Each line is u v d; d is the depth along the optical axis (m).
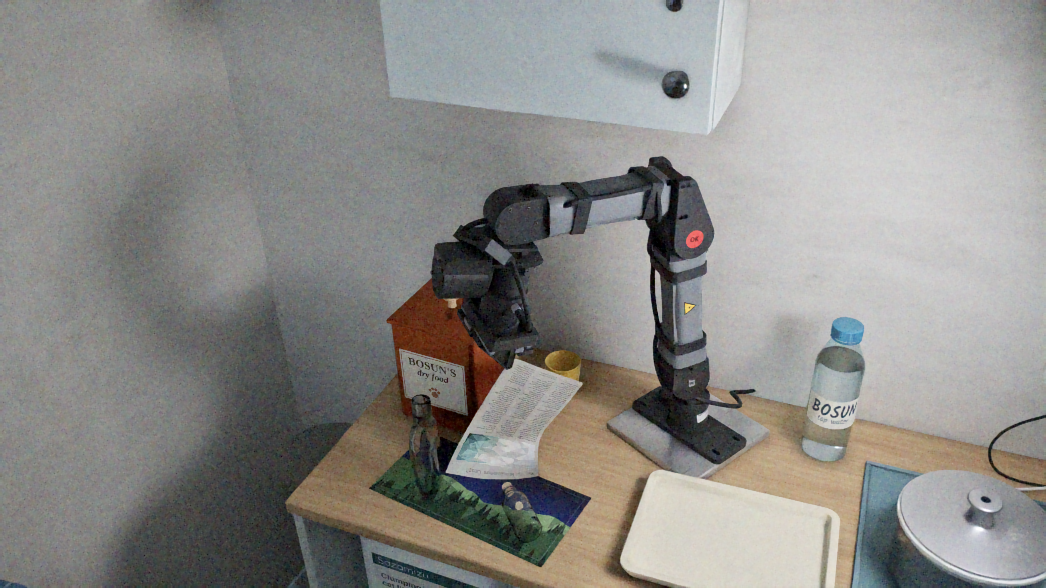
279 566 2.075
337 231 1.690
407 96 1.221
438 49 1.164
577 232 1.116
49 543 1.418
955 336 1.303
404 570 1.439
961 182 1.189
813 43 1.174
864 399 1.419
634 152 1.358
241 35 1.543
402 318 1.372
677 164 1.340
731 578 1.161
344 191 1.632
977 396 1.338
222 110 1.607
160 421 1.606
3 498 1.320
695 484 1.292
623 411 1.468
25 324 1.300
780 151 1.266
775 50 1.198
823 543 1.208
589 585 1.163
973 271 1.244
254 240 1.763
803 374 1.440
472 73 1.162
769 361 1.453
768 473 1.333
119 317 1.468
